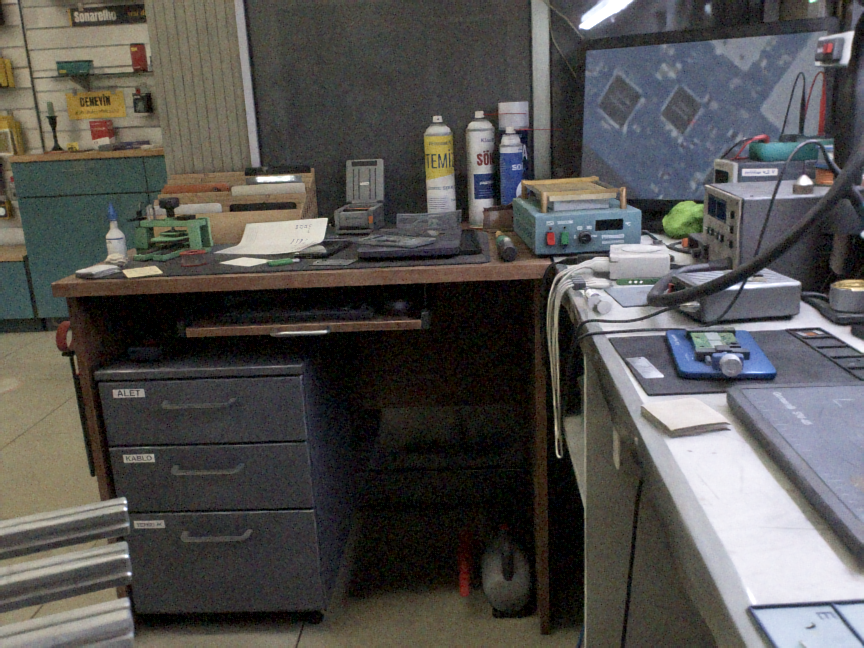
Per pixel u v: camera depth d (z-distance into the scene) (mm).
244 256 1610
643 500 1184
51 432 2817
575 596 1741
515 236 1698
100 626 431
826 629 423
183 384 1522
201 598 1642
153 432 1550
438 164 1826
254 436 1543
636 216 1434
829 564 485
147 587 1641
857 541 480
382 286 1698
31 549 540
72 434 2789
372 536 2026
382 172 1886
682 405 714
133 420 1546
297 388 1513
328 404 1748
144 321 1780
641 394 774
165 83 1911
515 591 1655
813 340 899
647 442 666
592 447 1166
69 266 4036
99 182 3918
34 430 2844
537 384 1481
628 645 1249
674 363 847
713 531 527
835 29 1456
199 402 1530
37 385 3331
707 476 603
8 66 4113
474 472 2132
